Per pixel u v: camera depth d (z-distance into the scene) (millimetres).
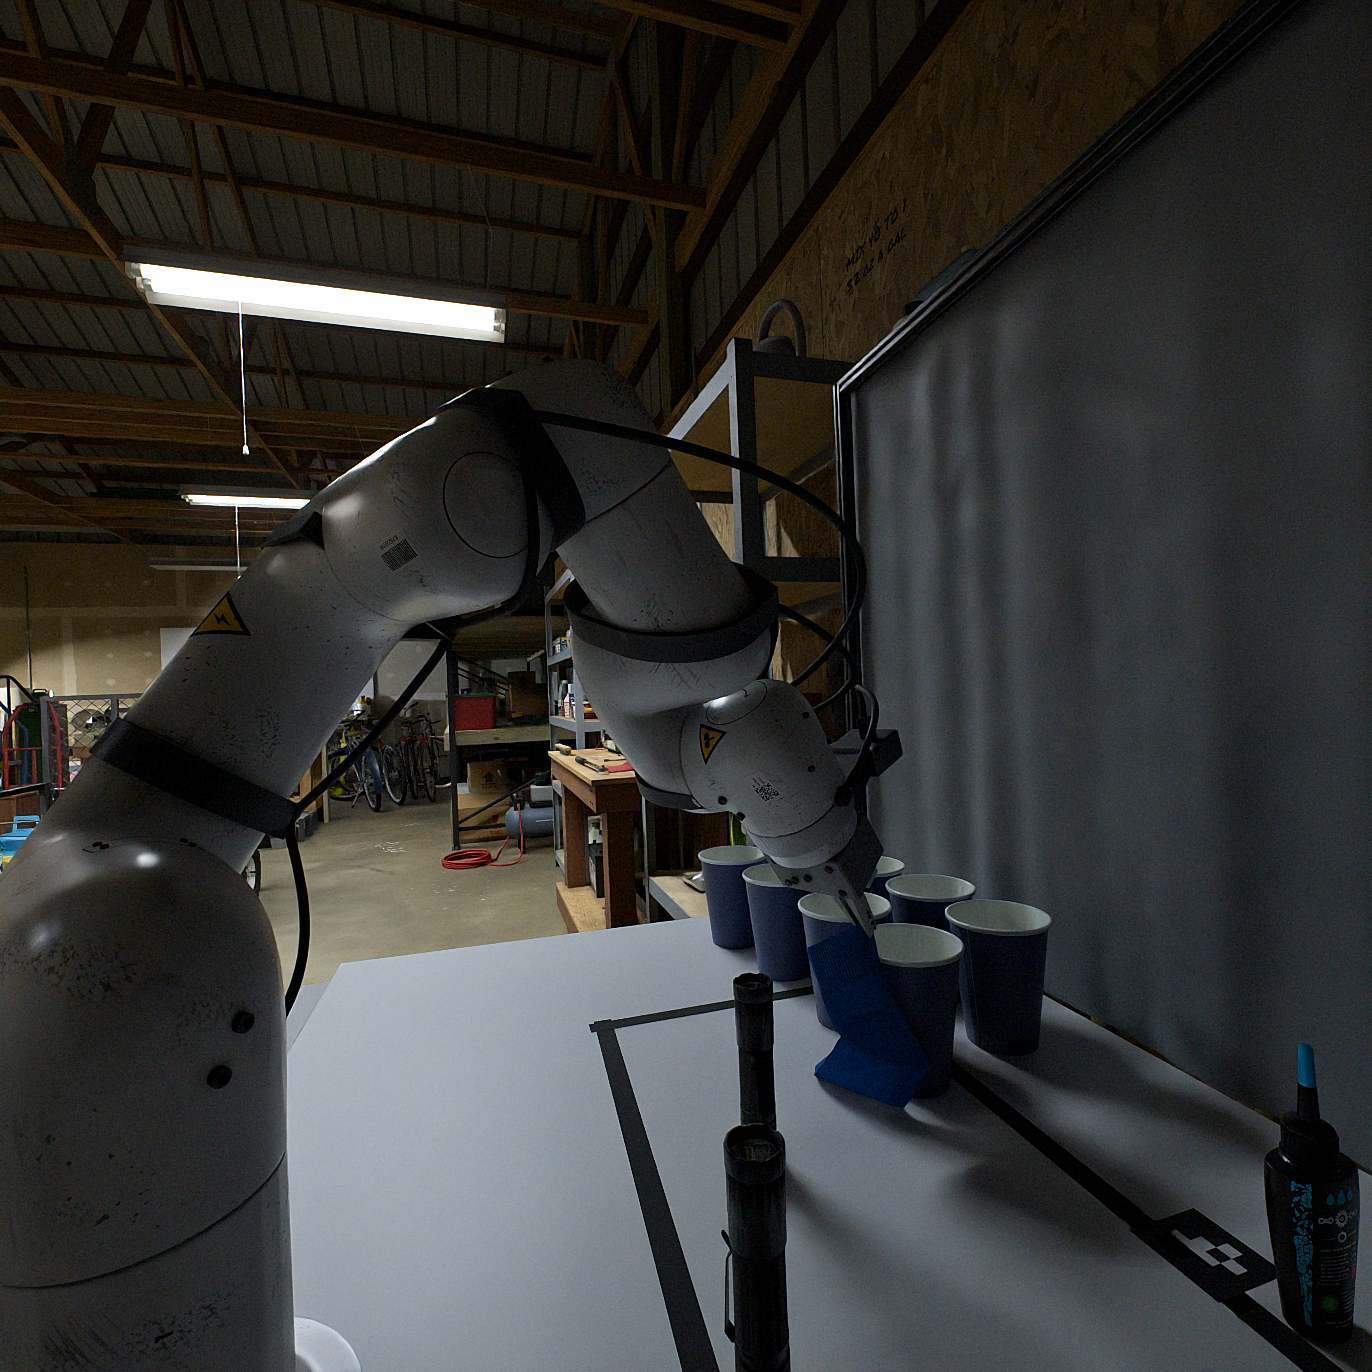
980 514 793
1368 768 443
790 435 1792
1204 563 543
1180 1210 425
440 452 271
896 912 722
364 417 5243
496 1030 687
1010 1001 599
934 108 1498
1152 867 600
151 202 5273
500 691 10081
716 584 372
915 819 951
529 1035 675
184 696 320
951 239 1463
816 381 1395
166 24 4292
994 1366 333
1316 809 477
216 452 7726
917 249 1570
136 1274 197
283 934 3406
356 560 295
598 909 2901
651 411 4274
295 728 348
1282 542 493
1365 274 437
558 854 4435
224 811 319
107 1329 193
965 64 1405
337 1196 465
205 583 8966
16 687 8352
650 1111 545
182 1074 203
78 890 207
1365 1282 371
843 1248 406
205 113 2440
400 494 265
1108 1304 364
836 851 461
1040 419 699
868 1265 394
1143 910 612
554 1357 347
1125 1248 399
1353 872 454
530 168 2784
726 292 3035
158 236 5500
